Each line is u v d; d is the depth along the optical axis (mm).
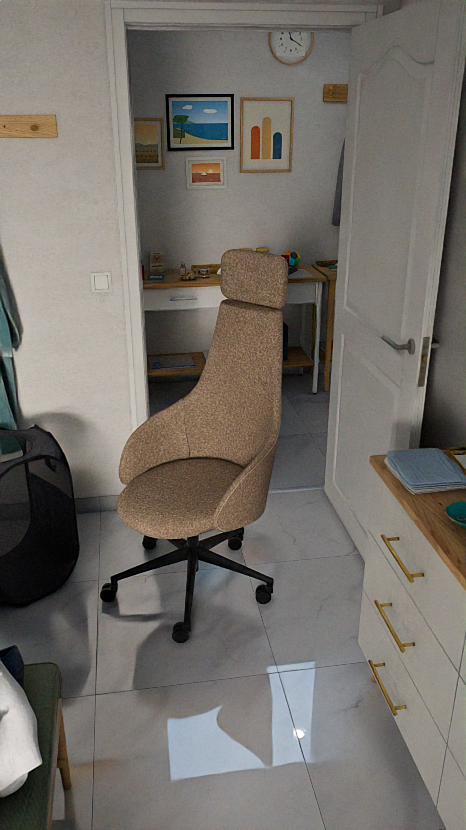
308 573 2805
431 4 1951
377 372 2583
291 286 4301
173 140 4234
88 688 2245
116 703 2187
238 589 2712
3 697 1443
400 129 2220
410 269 2225
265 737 2064
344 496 3106
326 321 4480
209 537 2757
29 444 2793
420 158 2095
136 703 2187
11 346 2724
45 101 2543
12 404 2940
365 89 2501
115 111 2577
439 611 1610
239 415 2713
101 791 1901
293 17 2549
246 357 2556
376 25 2357
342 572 2810
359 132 2590
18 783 1373
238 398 2668
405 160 2198
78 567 2852
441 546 1560
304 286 4314
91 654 2388
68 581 2766
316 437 3997
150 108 4153
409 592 1784
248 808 1852
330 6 2550
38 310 2844
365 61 2479
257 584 2741
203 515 2369
